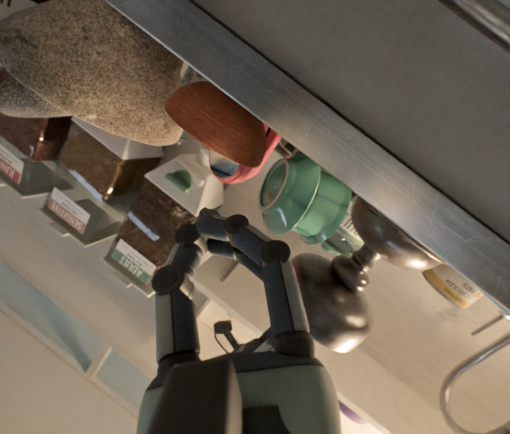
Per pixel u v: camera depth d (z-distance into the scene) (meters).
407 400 0.833
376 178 0.163
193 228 0.184
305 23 0.183
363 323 0.340
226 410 0.059
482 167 0.182
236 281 0.787
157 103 0.304
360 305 0.353
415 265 0.299
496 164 0.180
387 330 0.863
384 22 0.173
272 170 0.282
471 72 0.169
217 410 0.058
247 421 0.096
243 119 0.260
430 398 0.897
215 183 0.731
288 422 0.100
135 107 0.285
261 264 0.159
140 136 0.305
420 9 0.166
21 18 0.255
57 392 1.258
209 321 1.030
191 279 0.171
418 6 0.166
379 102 0.186
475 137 0.179
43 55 0.246
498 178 0.182
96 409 1.294
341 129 0.160
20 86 0.309
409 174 0.158
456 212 0.158
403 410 0.782
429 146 0.186
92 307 1.164
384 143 0.192
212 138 0.249
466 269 0.166
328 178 0.260
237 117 0.256
